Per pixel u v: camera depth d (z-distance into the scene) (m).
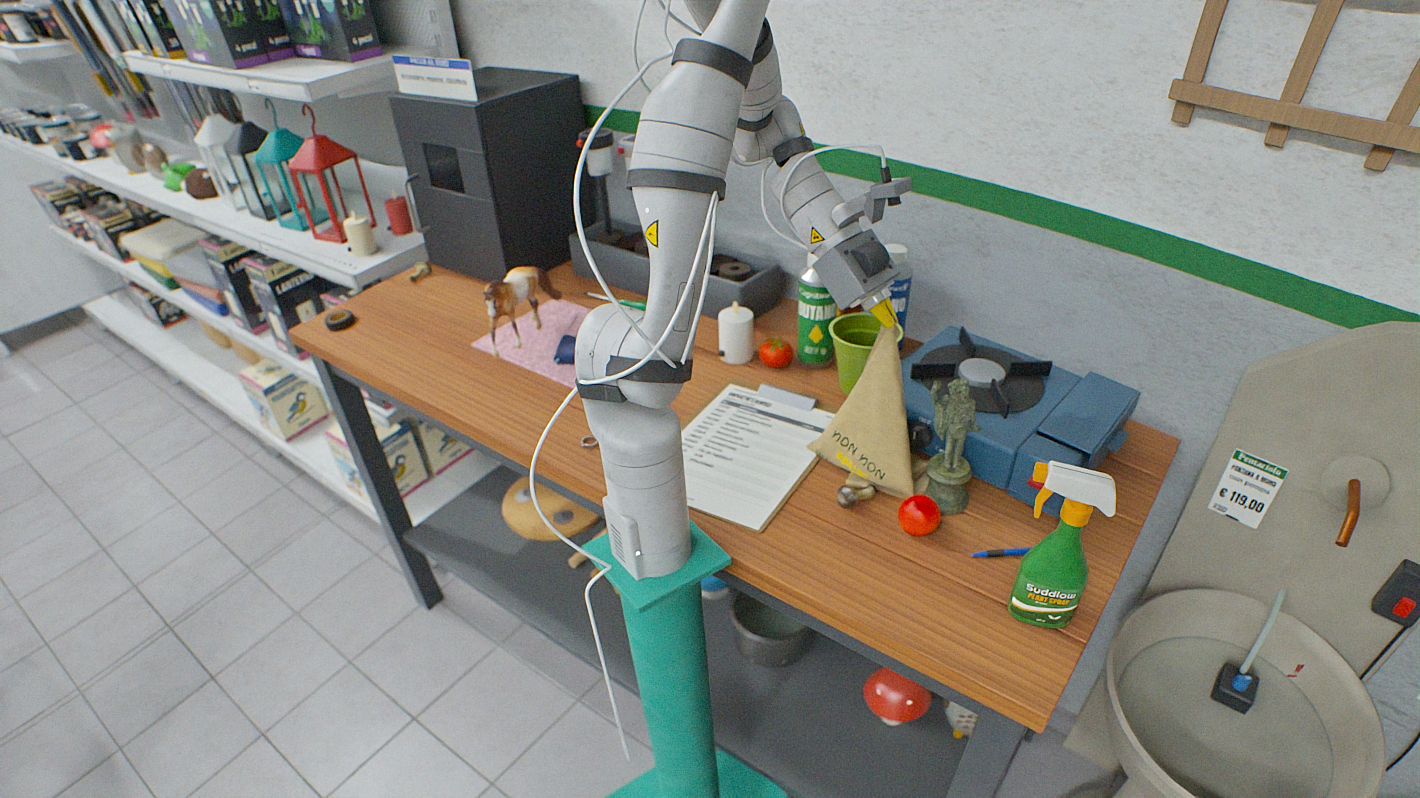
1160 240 1.057
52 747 1.759
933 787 1.437
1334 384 0.984
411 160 1.495
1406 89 0.769
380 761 1.776
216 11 1.412
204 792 1.691
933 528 1.029
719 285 1.403
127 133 2.264
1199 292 1.067
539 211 1.536
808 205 0.918
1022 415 1.105
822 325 1.278
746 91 0.807
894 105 1.167
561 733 1.846
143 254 2.486
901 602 0.967
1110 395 1.126
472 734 1.838
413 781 1.742
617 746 1.824
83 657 1.970
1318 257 0.936
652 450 0.821
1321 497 1.089
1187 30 0.869
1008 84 1.044
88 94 2.879
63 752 1.750
